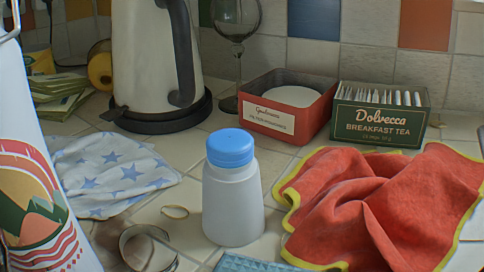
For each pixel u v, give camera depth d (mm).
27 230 107
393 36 451
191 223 256
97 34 880
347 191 228
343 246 206
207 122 467
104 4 840
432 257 162
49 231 119
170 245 225
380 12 457
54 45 749
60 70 698
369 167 285
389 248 168
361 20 477
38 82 430
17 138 114
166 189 309
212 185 221
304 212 261
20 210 106
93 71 539
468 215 193
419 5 419
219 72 653
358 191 241
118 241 208
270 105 403
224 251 211
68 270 123
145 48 421
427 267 154
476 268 128
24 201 110
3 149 105
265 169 345
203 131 440
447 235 178
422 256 169
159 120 433
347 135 381
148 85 425
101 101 535
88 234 222
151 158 360
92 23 859
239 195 218
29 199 113
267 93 467
